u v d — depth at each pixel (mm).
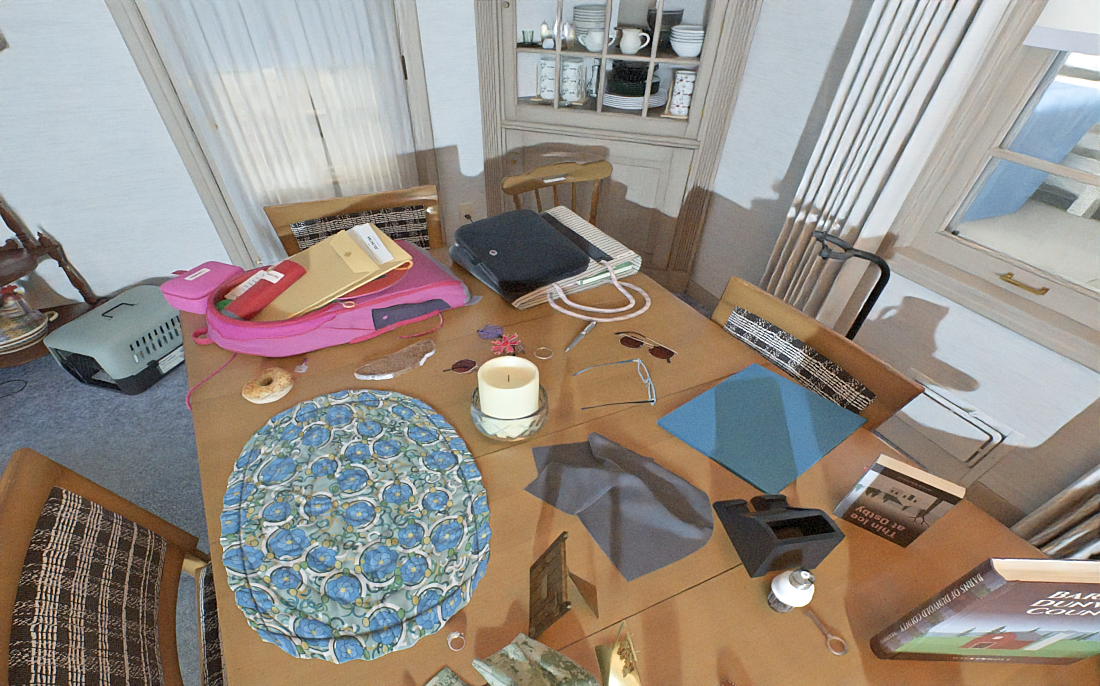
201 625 1027
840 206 1686
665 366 1208
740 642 747
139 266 2311
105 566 870
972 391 1653
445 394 1127
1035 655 703
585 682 687
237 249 2406
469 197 2676
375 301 1259
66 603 773
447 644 732
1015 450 1599
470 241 1447
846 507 883
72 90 1835
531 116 2330
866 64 1470
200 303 1312
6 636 689
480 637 747
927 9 1305
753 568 805
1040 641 663
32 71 1765
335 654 722
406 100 2259
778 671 718
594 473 942
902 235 1704
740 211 2244
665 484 952
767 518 781
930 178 1559
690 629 759
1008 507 1661
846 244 1392
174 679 881
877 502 839
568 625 761
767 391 1136
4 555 753
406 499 918
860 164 1586
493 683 692
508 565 831
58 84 1811
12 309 1990
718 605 787
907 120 1435
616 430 1054
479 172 2604
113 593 856
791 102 1870
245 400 1105
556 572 718
